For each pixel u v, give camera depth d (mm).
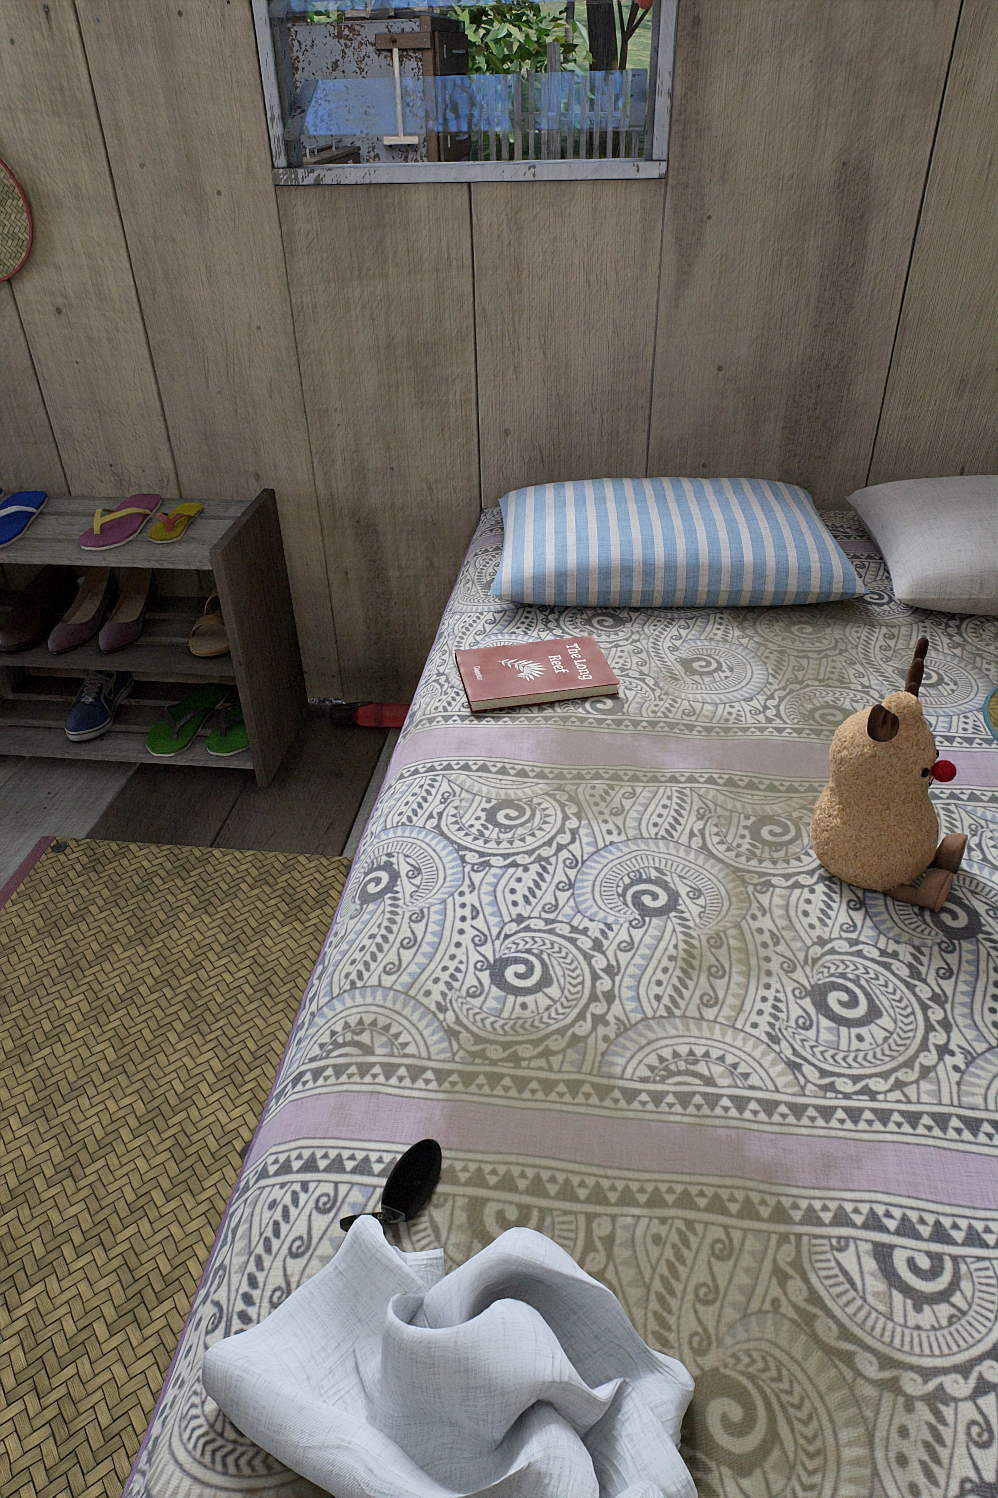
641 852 1021
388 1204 702
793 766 1137
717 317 1675
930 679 1286
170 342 1823
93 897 1761
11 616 1971
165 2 1521
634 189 1583
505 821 1070
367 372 1807
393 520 1970
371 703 2171
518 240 1648
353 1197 719
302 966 1613
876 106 1478
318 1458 544
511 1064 812
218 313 1781
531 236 1642
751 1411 599
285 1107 799
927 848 931
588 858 1018
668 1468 541
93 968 1622
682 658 1343
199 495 1994
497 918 951
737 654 1347
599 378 1759
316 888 1764
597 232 1625
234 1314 662
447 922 946
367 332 1766
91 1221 1266
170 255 1735
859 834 927
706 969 891
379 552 2014
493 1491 522
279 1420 566
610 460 1842
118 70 1582
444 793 1112
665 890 979
